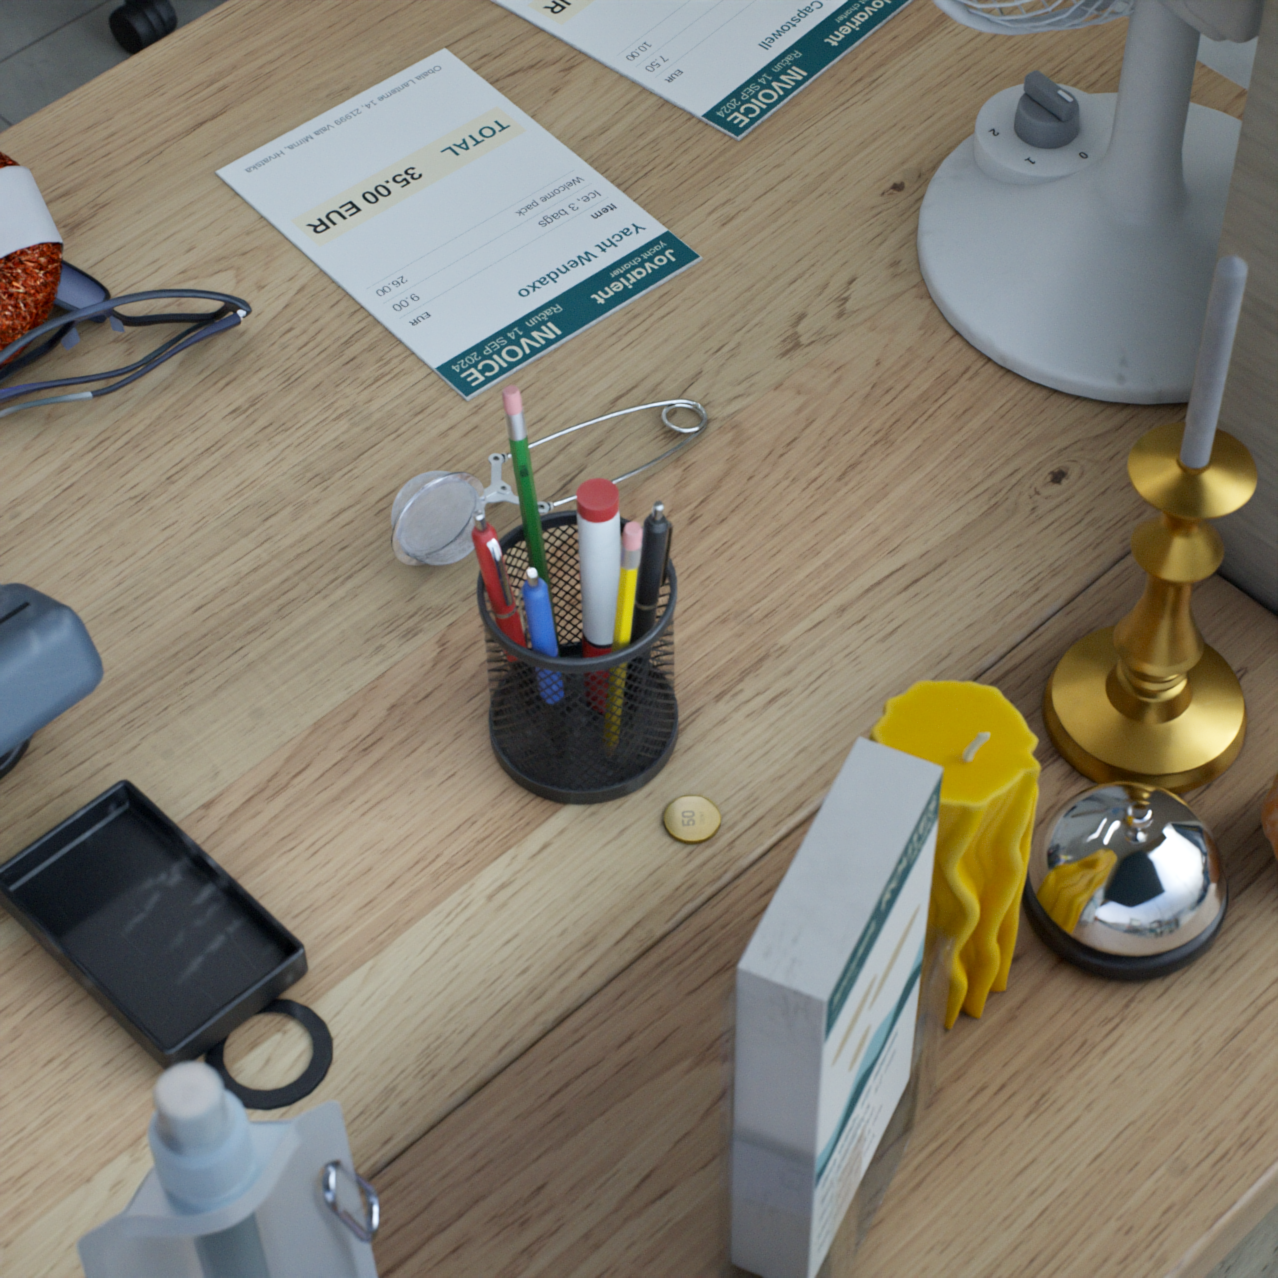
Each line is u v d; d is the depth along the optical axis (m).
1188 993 1.183
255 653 1.297
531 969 1.193
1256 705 1.274
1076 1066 1.162
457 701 1.279
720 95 1.524
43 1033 1.176
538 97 1.527
